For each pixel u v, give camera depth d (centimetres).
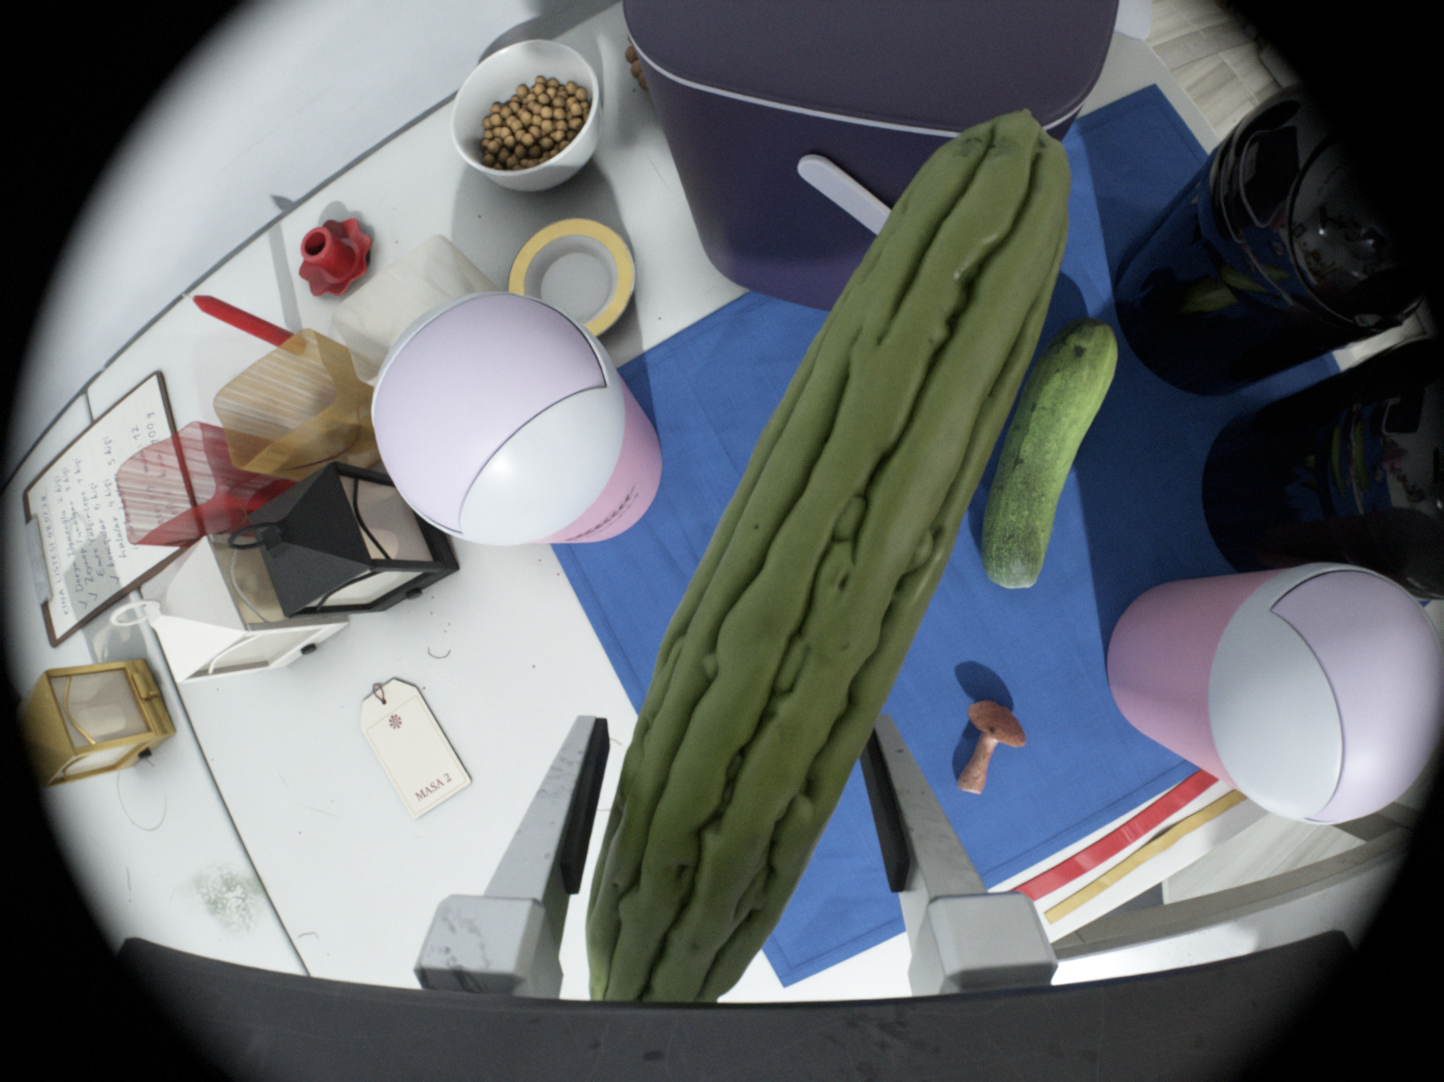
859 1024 5.4
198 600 34.3
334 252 43.3
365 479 38.0
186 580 34.3
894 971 39.8
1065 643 39.5
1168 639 31.9
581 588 42.7
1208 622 28.9
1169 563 39.0
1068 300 40.2
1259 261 26.5
